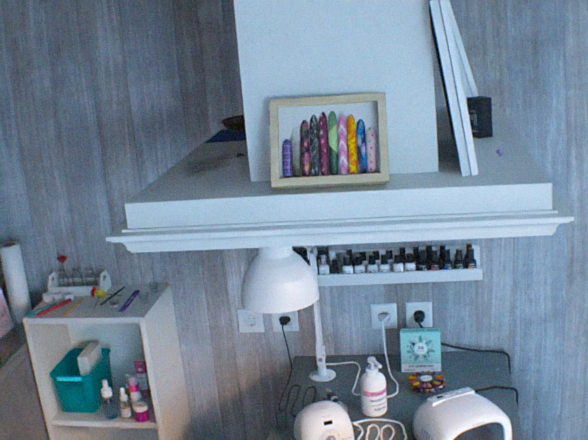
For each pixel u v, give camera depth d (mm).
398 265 2366
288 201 1245
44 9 2366
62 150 2492
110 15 2348
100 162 2487
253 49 1288
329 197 1235
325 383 2388
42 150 2501
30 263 2623
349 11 1251
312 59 1281
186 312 2598
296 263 1814
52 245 2592
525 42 2219
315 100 1256
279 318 2557
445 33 1223
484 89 2275
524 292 2434
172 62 2367
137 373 2577
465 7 2214
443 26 1202
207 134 2418
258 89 1306
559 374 2498
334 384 2377
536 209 1199
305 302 1803
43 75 2428
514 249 2399
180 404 2604
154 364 2374
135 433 2739
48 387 2472
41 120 2472
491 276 2433
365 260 2428
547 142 2294
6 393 2248
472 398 2005
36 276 2634
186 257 2542
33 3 2364
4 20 2391
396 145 1304
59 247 2591
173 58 2363
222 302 2571
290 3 1259
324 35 1267
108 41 2372
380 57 1266
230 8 2299
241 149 1642
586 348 2461
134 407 2419
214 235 1246
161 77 2385
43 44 2399
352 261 2426
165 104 2407
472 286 2450
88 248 2578
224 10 2303
